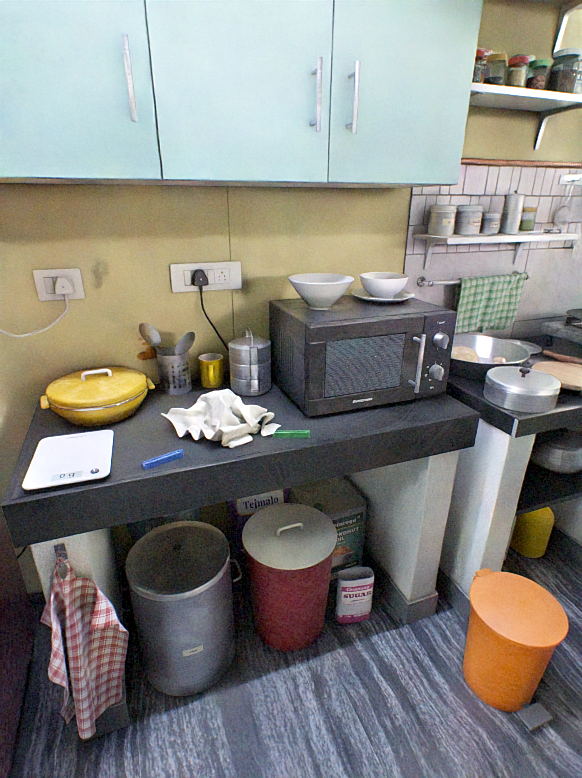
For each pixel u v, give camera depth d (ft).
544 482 5.362
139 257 4.270
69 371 4.431
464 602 5.129
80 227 4.005
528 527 5.933
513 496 4.587
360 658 4.736
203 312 4.686
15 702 4.023
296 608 4.487
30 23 2.626
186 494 3.334
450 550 5.298
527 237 5.017
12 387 4.300
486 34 4.652
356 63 3.214
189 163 3.193
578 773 3.785
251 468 3.455
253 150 3.310
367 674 4.576
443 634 5.000
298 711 4.242
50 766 3.826
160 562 4.174
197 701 4.326
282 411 4.172
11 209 3.778
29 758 3.881
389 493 5.096
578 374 4.670
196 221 4.330
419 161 3.803
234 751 3.933
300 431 3.699
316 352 3.743
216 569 4.098
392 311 4.118
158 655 4.169
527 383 4.198
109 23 2.752
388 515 5.185
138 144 3.041
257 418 3.783
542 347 6.024
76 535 3.252
